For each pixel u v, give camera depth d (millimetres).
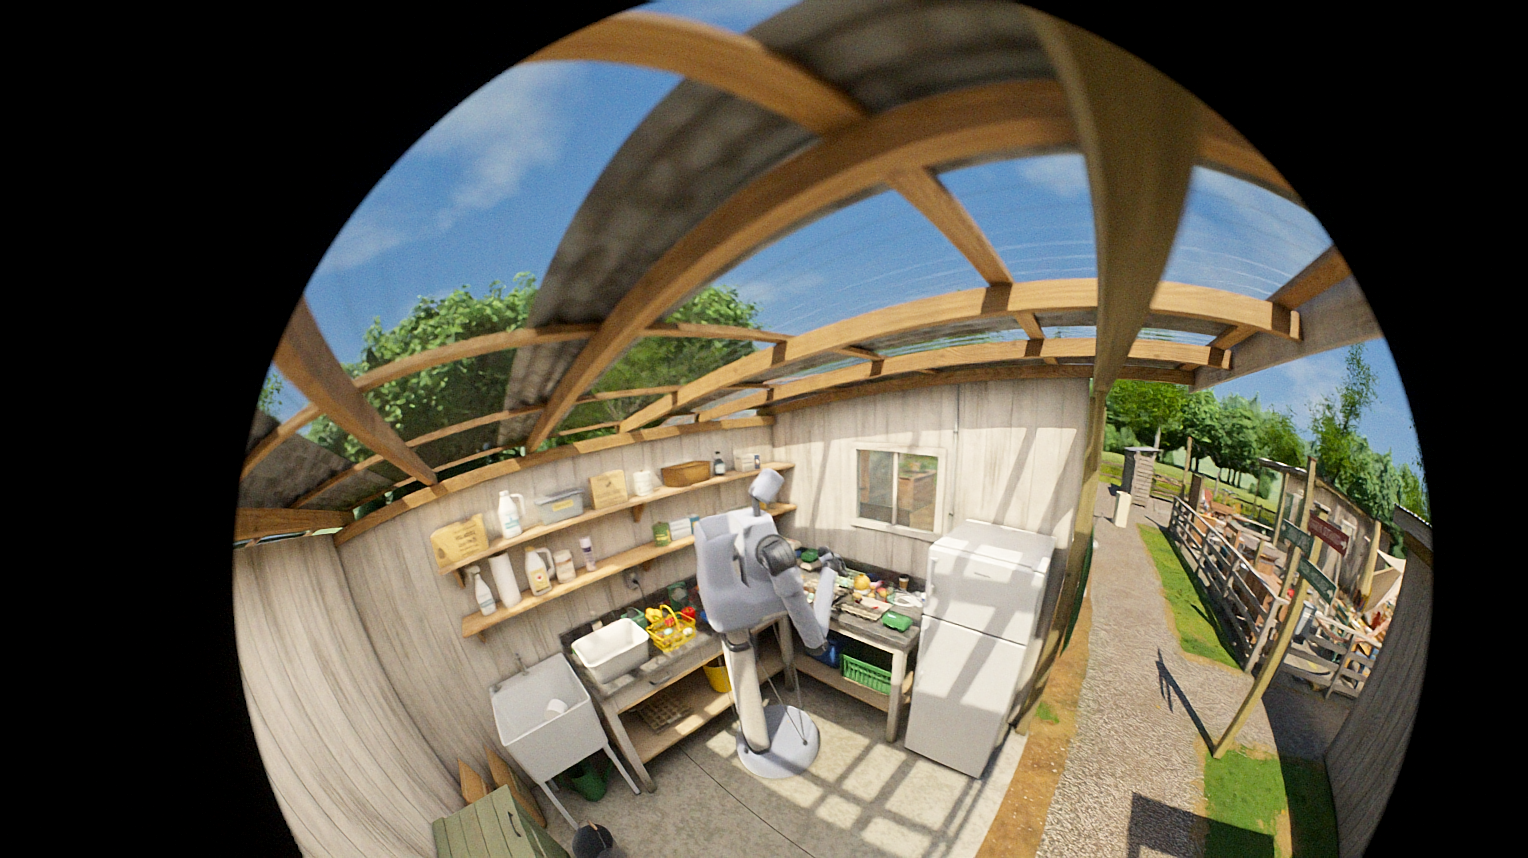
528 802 1415
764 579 1723
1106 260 201
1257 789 1123
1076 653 3126
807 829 1785
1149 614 3629
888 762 2227
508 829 850
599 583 2041
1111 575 4710
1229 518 5612
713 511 2643
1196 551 5591
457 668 1309
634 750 1783
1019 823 1686
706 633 2094
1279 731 1421
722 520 1833
